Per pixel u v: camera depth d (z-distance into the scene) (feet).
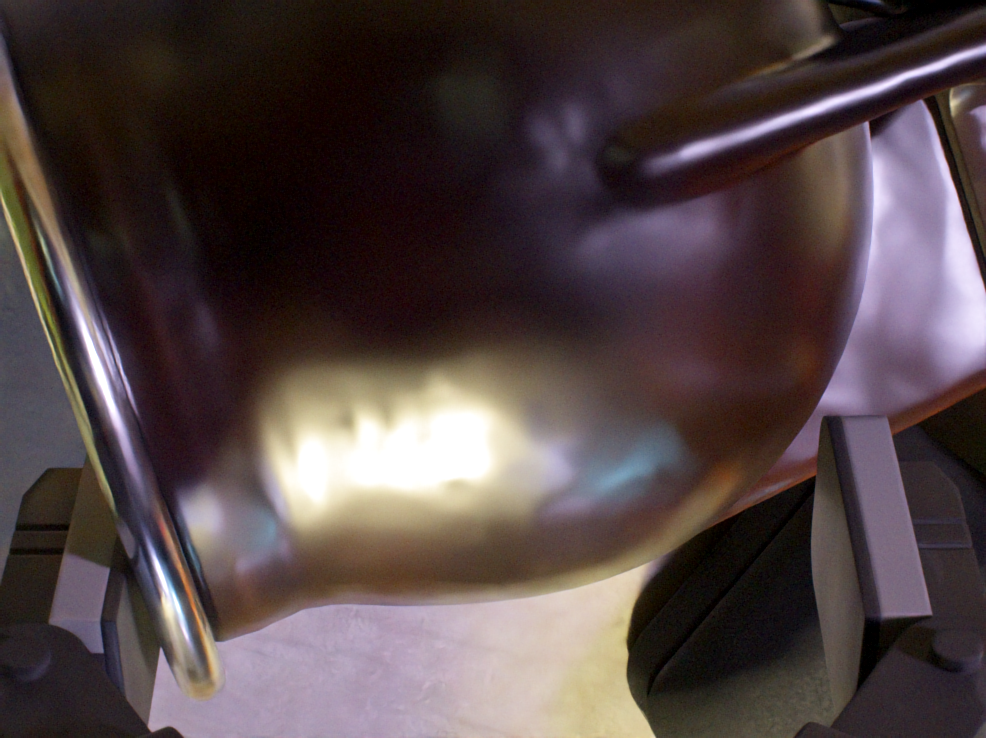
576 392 0.789
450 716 1.212
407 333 0.774
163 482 0.789
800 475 0.942
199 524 0.802
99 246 0.770
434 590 0.864
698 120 0.774
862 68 0.790
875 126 0.935
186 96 0.782
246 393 0.784
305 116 0.769
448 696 1.207
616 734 1.244
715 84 0.786
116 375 0.759
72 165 0.775
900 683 0.737
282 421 0.790
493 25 0.767
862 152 0.861
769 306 0.810
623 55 0.774
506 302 0.771
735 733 1.147
